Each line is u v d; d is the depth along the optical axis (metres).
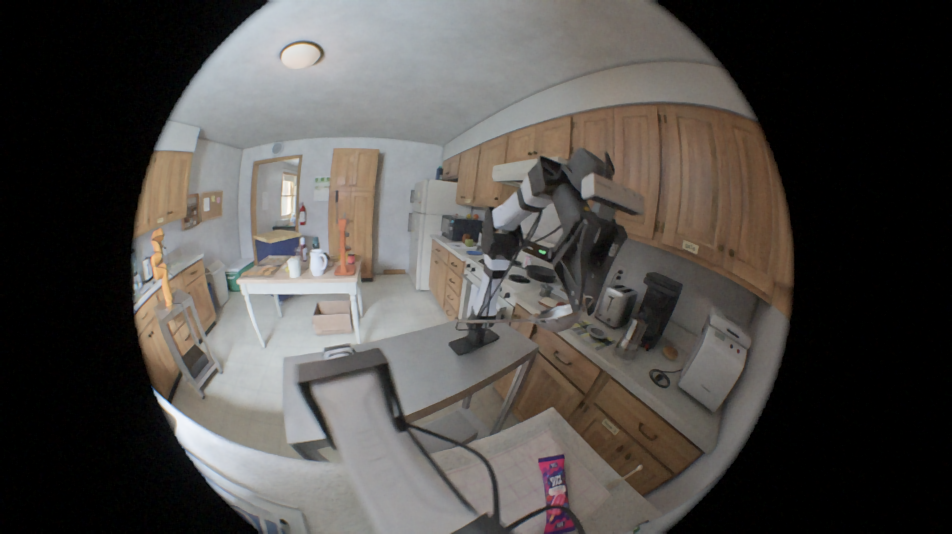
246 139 1.394
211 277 1.257
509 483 0.240
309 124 1.752
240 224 2.124
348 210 2.652
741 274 0.223
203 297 0.915
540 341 0.994
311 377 0.124
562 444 0.321
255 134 1.393
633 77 0.462
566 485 0.200
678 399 0.336
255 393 0.814
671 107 0.361
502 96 1.355
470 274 1.782
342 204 2.586
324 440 0.275
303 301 2.258
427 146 3.156
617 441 0.476
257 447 0.441
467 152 2.402
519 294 1.169
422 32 0.584
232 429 0.400
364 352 0.176
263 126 1.288
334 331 1.827
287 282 1.239
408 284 3.358
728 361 0.194
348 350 0.371
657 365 0.542
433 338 0.721
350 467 0.070
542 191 0.328
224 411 0.463
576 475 0.231
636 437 0.401
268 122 1.251
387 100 1.512
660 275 0.714
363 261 2.997
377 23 0.437
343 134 2.433
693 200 0.429
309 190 2.613
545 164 0.307
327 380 0.133
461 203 2.655
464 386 0.522
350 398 0.123
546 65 0.783
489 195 1.973
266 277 1.182
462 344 0.694
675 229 0.539
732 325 0.235
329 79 0.915
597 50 0.459
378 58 0.801
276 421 0.722
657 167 0.564
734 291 0.337
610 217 0.214
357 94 1.293
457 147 2.692
